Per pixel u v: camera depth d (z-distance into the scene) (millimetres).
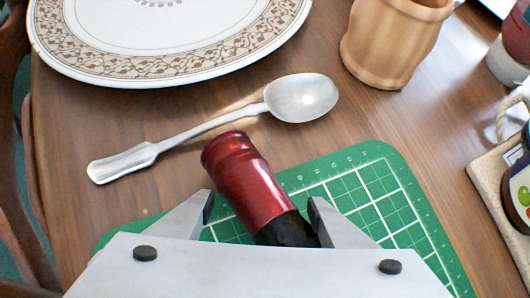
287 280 79
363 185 241
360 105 277
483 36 356
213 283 75
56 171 218
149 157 226
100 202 213
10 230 223
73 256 194
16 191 268
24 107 367
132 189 221
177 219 157
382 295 74
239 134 214
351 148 254
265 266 85
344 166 246
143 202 218
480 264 225
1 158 260
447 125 281
